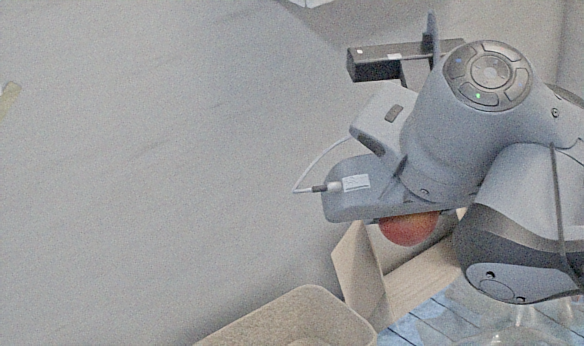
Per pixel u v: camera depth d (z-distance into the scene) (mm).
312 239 1269
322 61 1135
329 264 1319
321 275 1318
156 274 1100
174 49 978
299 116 1150
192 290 1153
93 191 985
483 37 1338
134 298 1092
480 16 1312
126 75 951
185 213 1090
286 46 1084
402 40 1219
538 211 713
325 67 1143
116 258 1047
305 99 1144
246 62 1054
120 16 915
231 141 1090
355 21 1144
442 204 954
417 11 1215
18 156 904
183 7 962
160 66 975
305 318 1264
